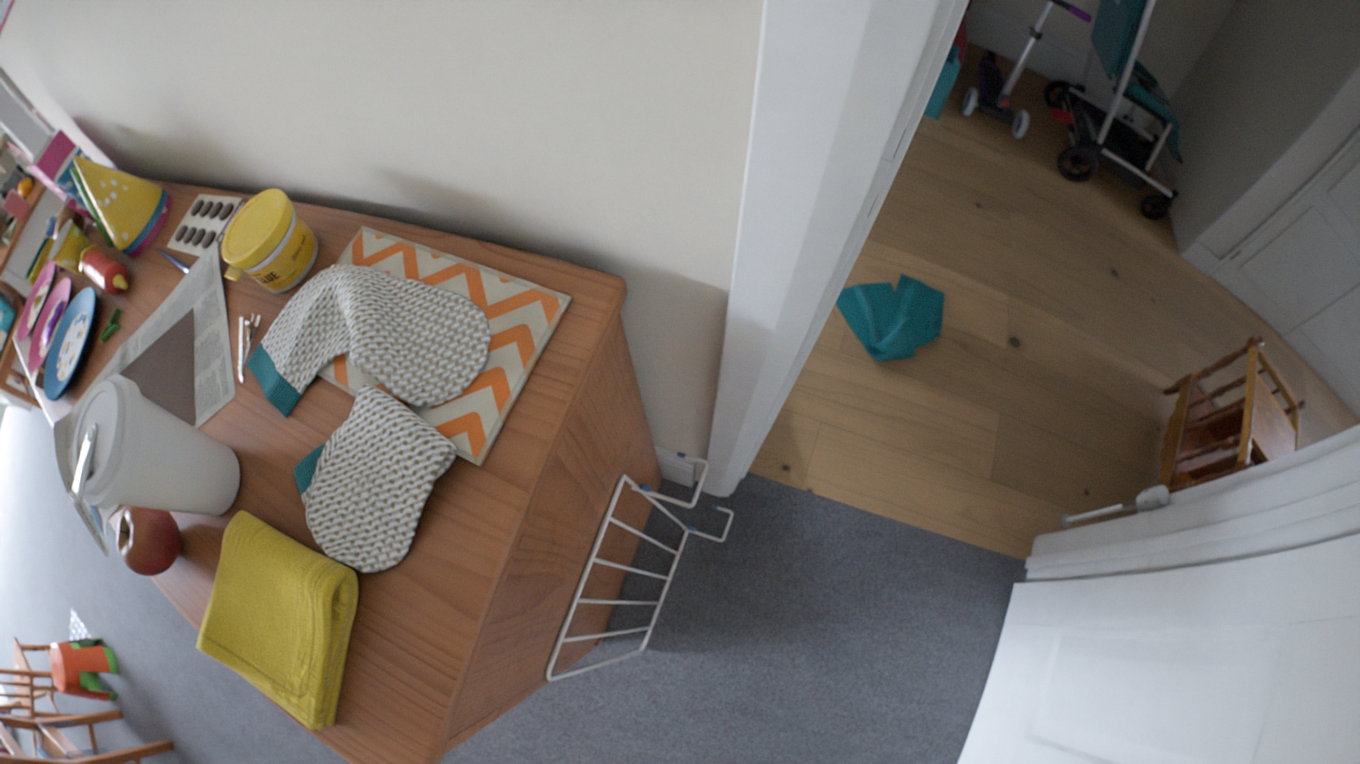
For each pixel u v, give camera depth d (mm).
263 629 273
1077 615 767
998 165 1487
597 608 857
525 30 208
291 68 258
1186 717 390
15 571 1010
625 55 211
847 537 1119
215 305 386
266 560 278
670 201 310
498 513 323
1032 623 909
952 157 1491
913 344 1252
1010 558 1081
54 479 1184
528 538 394
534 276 379
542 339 357
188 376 363
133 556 249
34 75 228
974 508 1126
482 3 194
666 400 693
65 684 677
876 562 1098
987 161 1491
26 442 1251
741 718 997
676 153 268
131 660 968
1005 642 981
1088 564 838
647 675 1035
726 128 238
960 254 1358
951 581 1074
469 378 345
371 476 314
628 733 991
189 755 883
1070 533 944
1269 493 402
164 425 245
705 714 1003
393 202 421
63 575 1042
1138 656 557
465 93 263
